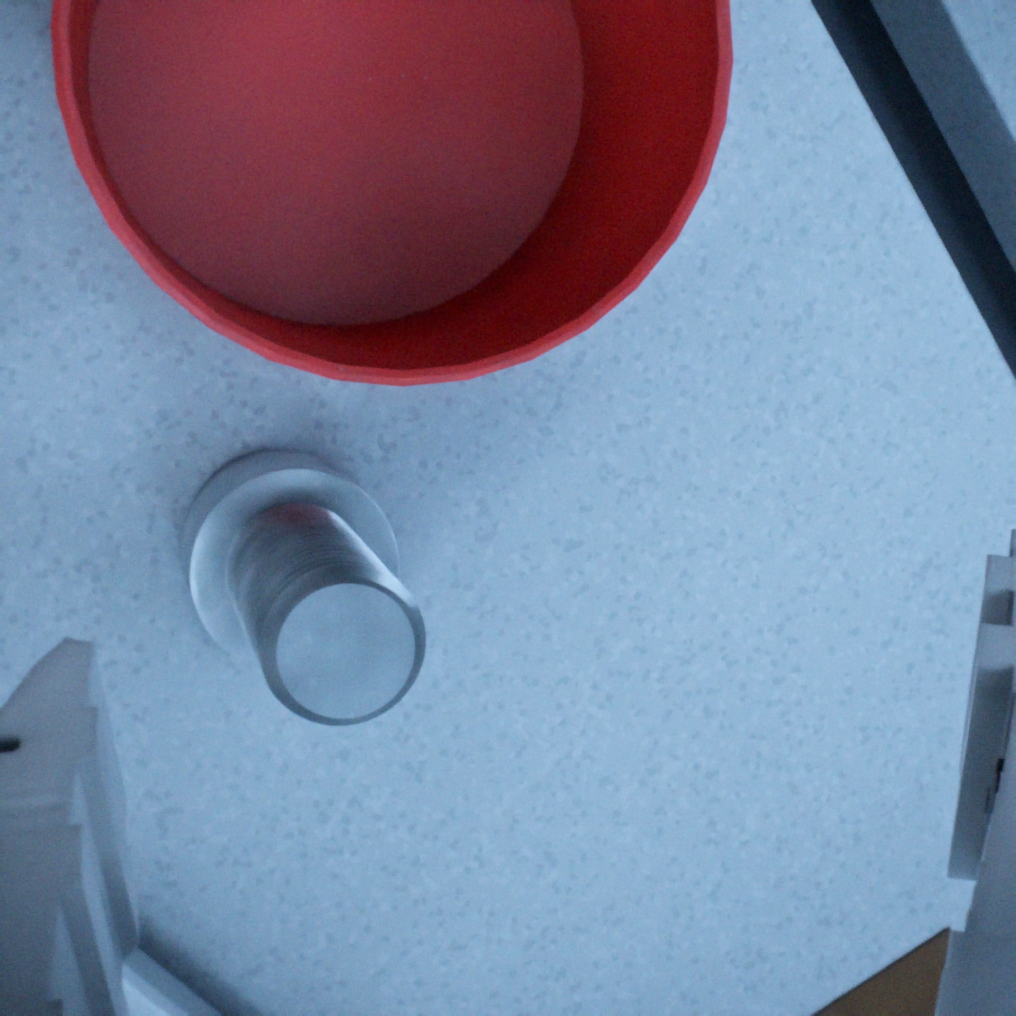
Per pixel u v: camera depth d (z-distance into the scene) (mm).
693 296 265
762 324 269
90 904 84
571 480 261
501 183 249
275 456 238
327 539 203
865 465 278
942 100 355
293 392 246
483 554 258
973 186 367
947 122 359
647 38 226
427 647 256
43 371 233
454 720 259
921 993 291
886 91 397
